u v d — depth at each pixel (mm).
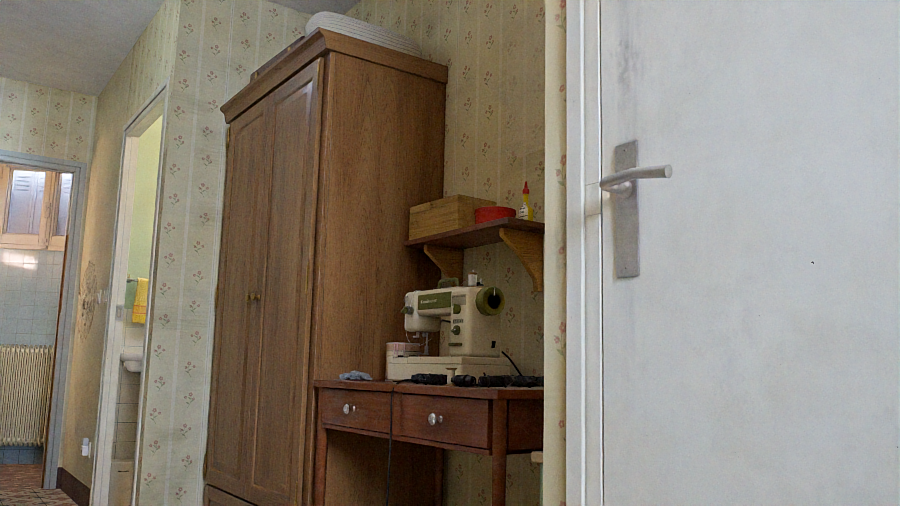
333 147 2584
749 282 893
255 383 2808
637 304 1030
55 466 4603
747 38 931
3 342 5745
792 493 822
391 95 2748
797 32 876
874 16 803
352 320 2554
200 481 3201
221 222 3379
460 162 2773
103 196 4425
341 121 2613
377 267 2635
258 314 2856
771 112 893
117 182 4119
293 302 2602
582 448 1075
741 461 877
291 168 2745
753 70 919
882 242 772
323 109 2614
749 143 913
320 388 2385
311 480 2405
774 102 891
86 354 4339
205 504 3125
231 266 3172
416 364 2219
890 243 765
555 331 1156
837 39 834
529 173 2442
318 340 2473
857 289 788
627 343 1037
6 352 5653
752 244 895
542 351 2302
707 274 943
